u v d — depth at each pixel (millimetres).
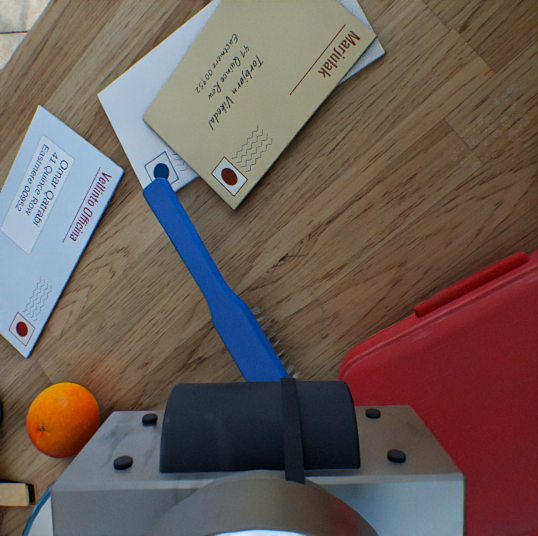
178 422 146
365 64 318
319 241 345
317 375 357
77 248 416
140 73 376
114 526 136
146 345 406
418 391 259
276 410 149
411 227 322
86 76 397
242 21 340
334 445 143
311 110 330
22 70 419
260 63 339
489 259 308
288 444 135
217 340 382
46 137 414
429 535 138
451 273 317
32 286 438
